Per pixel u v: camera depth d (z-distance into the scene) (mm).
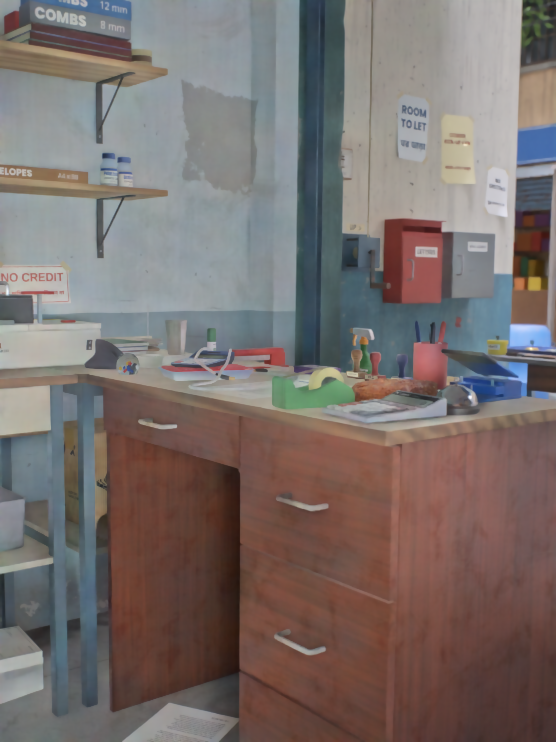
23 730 2248
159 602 2406
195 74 3087
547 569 1781
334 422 1541
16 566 2216
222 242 3219
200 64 3096
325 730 1653
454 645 1621
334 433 1542
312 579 1656
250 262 3300
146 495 2351
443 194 3933
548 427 1740
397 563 1511
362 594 1554
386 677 1521
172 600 2432
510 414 1647
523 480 1705
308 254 3253
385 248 3726
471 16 3943
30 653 2407
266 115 3178
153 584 2389
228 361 2177
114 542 2304
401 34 3690
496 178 4144
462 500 1598
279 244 3202
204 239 3171
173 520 2411
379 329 3761
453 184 3967
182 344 2798
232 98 3190
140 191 2715
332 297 3386
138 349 2782
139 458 2328
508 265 4257
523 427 1690
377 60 3620
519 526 1710
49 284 2826
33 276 2792
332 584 1614
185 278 3137
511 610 1719
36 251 2791
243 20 3189
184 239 3120
